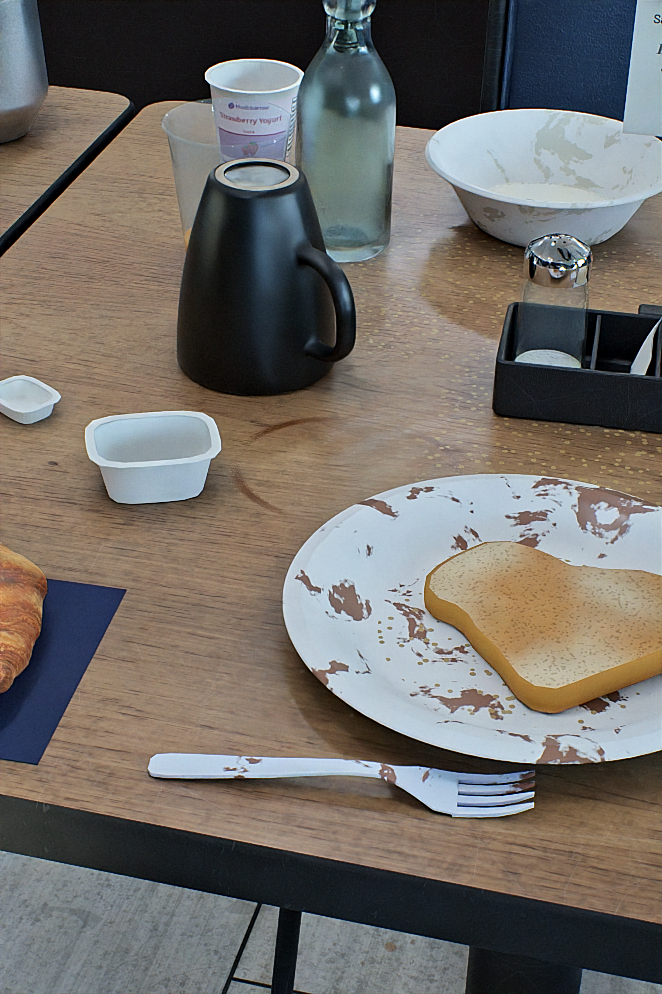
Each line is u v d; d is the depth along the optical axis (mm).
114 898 1736
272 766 750
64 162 1288
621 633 811
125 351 1057
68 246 1173
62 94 1399
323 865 714
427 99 2752
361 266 1159
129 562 880
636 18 955
